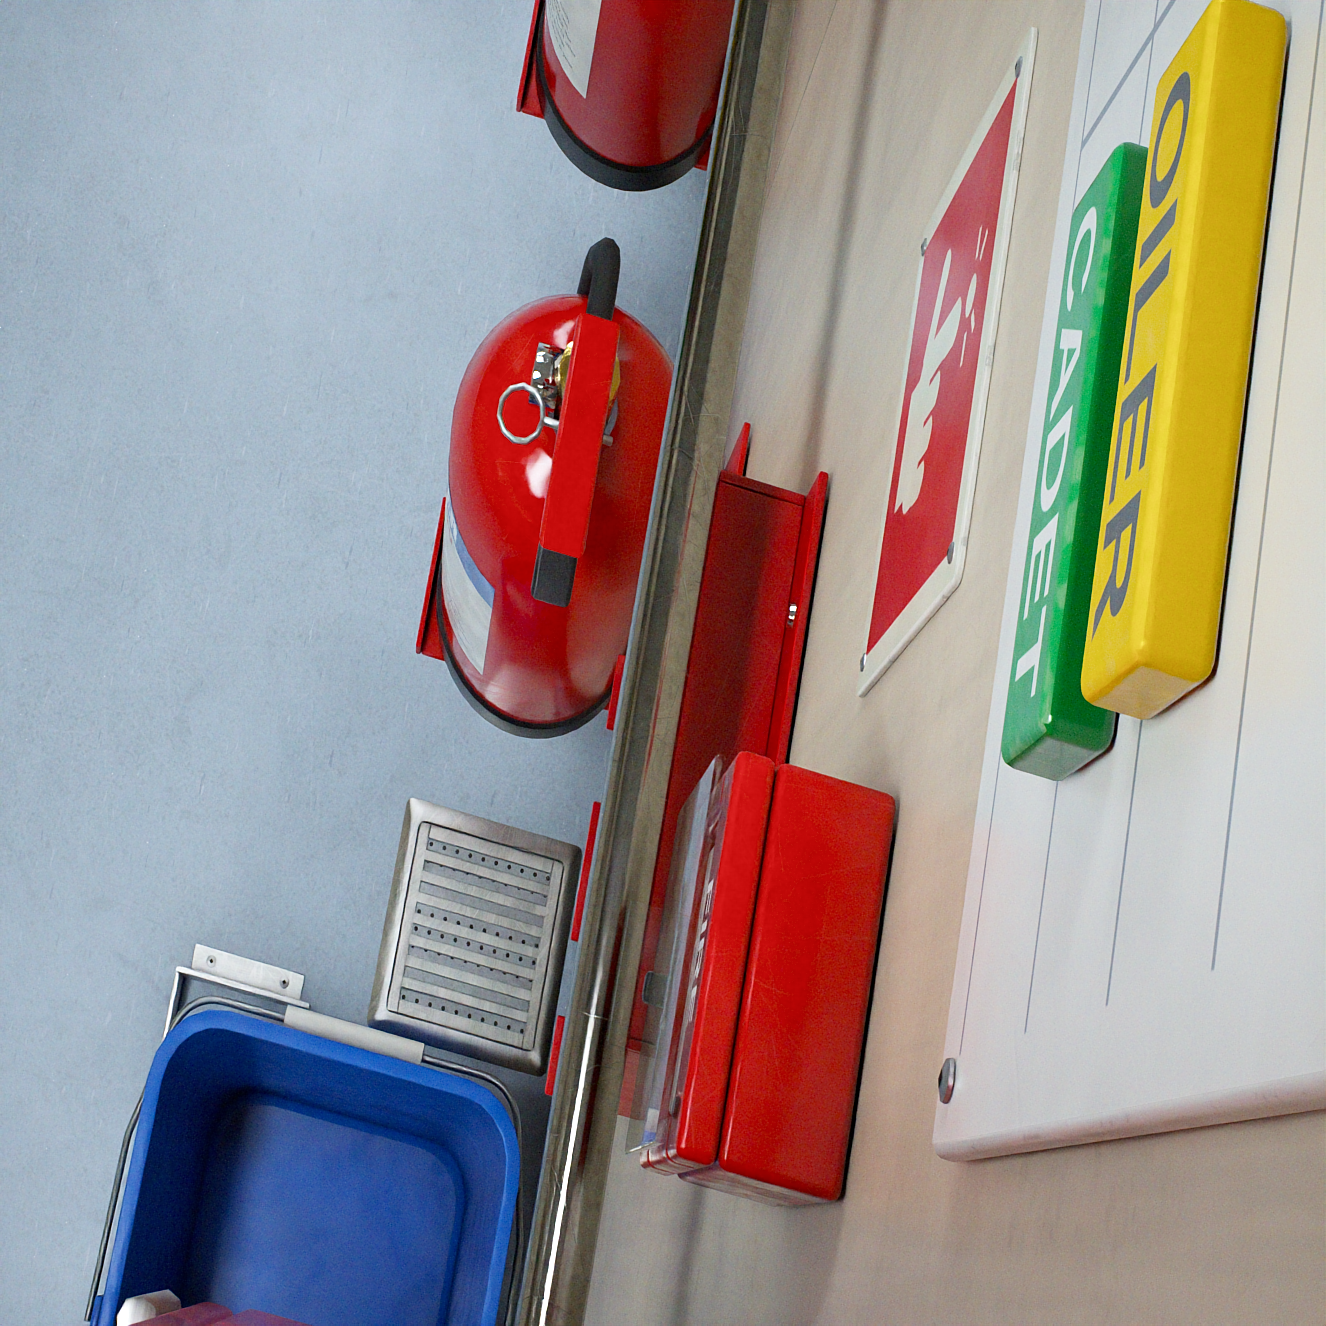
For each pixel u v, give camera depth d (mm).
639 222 1865
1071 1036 377
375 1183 1704
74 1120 1689
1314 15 344
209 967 1718
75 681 1744
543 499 1211
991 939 445
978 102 685
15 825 1720
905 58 871
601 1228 1290
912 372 705
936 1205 487
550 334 1226
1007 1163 435
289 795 1750
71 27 1832
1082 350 396
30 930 1709
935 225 711
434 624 1577
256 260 1819
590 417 1110
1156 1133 350
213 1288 1677
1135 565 337
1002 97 632
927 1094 514
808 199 1150
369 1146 1708
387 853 1752
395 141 1851
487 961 1744
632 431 1219
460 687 1559
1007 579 526
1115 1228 362
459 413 1248
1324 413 308
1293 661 303
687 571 812
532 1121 1732
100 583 1759
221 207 1823
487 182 1855
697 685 874
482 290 1838
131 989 1711
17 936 1707
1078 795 400
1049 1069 387
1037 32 608
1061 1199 395
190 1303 1673
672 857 861
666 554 812
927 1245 488
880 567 700
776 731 855
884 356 787
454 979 1739
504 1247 1469
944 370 648
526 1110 1733
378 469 1803
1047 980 398
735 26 856
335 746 1761
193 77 1838
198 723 1751
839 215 1000
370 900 1744
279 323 1812
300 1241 1690
